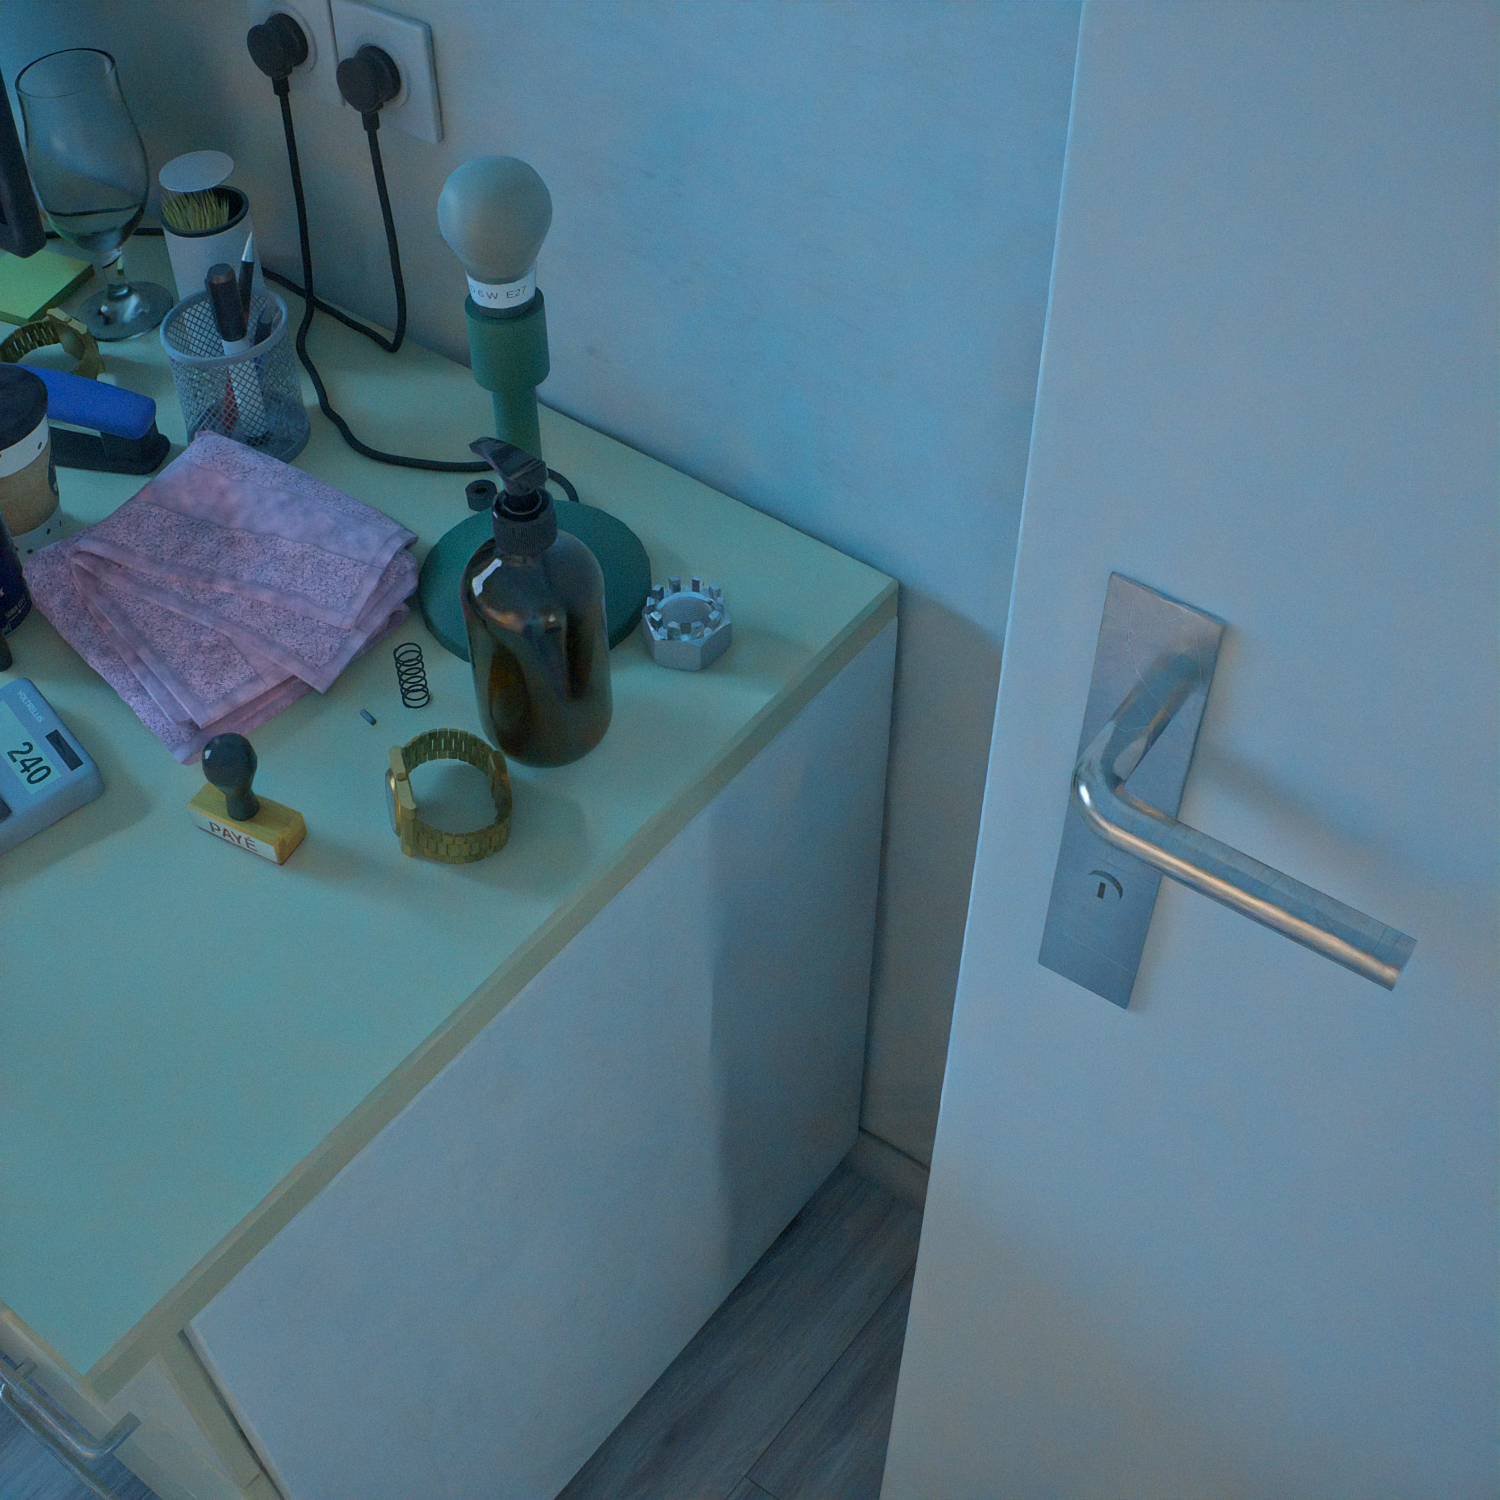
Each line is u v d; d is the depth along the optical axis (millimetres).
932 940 1411
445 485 1217
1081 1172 921
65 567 1130
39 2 1374
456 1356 1149
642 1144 1239
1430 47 467
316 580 1113
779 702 1097
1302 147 509
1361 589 596
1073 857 765
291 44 1183
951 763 1265
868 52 939
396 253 1244
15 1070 924
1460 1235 775
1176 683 669
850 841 1295
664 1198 1322
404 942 980
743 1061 1324
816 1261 1659
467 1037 969
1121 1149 887
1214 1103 820
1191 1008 787
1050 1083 887
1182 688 669
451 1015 951
